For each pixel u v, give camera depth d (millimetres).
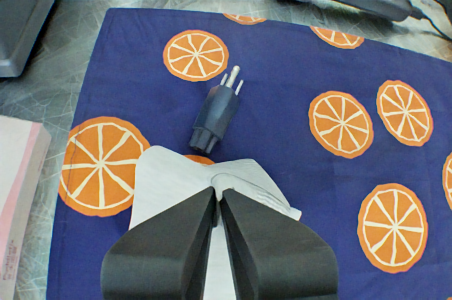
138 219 192
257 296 68
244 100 249
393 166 243
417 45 308
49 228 196
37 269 183
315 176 231
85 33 261
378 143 249
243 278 106
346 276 204
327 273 68
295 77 264
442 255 216
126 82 244
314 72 269
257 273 68
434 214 230
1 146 190
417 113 268
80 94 236
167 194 173
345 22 302
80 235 196
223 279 189
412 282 206
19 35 214
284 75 263
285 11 296
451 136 264
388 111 263
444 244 220
